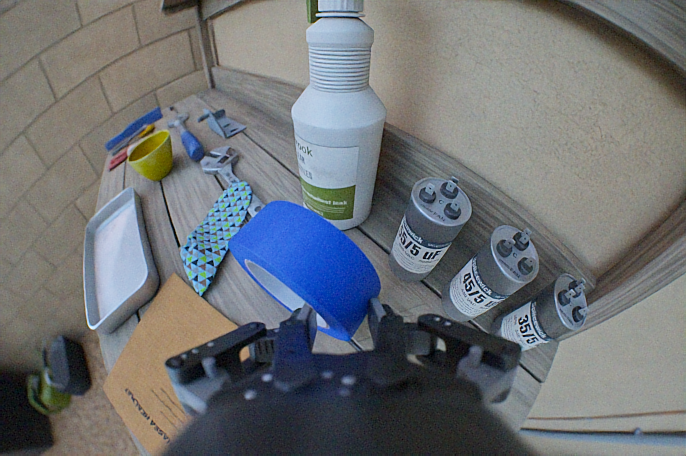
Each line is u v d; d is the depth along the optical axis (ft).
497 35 0.400
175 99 2.258
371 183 0.784
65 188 1.404
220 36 1.682
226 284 0.738
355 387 0.179
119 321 0.537
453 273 0.781
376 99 0.585
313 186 0.743
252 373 0.277
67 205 1.510
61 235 1.517
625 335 0.298
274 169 1.142
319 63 0.480
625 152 0.237
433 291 0.760
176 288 0.690
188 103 1.985
